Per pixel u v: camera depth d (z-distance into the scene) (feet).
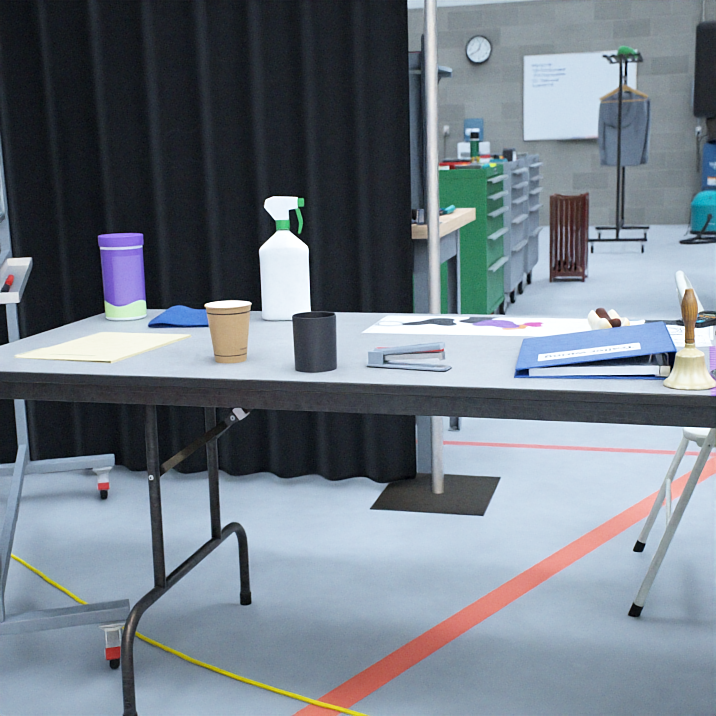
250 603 9.607
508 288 23.396
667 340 6.671
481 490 12.351
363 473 12.633
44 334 8.525
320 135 11.838
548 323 8.314
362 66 11.652
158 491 7.915
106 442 13.326
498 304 21.673
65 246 12.861
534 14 42.679
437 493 12.293
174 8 12.100
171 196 12.394
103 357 7.491
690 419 6.174
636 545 10.526
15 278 10.235
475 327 8.245
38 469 12.336
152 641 8.929
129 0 12.283
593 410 6.312
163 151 12.316
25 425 12.240
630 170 42.834
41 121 12.828
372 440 12.394
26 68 12.681
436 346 6.795
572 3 42.271
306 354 6.869
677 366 6.211
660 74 41.951
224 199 12.247
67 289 12.997
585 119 42.866
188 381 6.867
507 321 8.452
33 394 7.309
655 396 6.099
